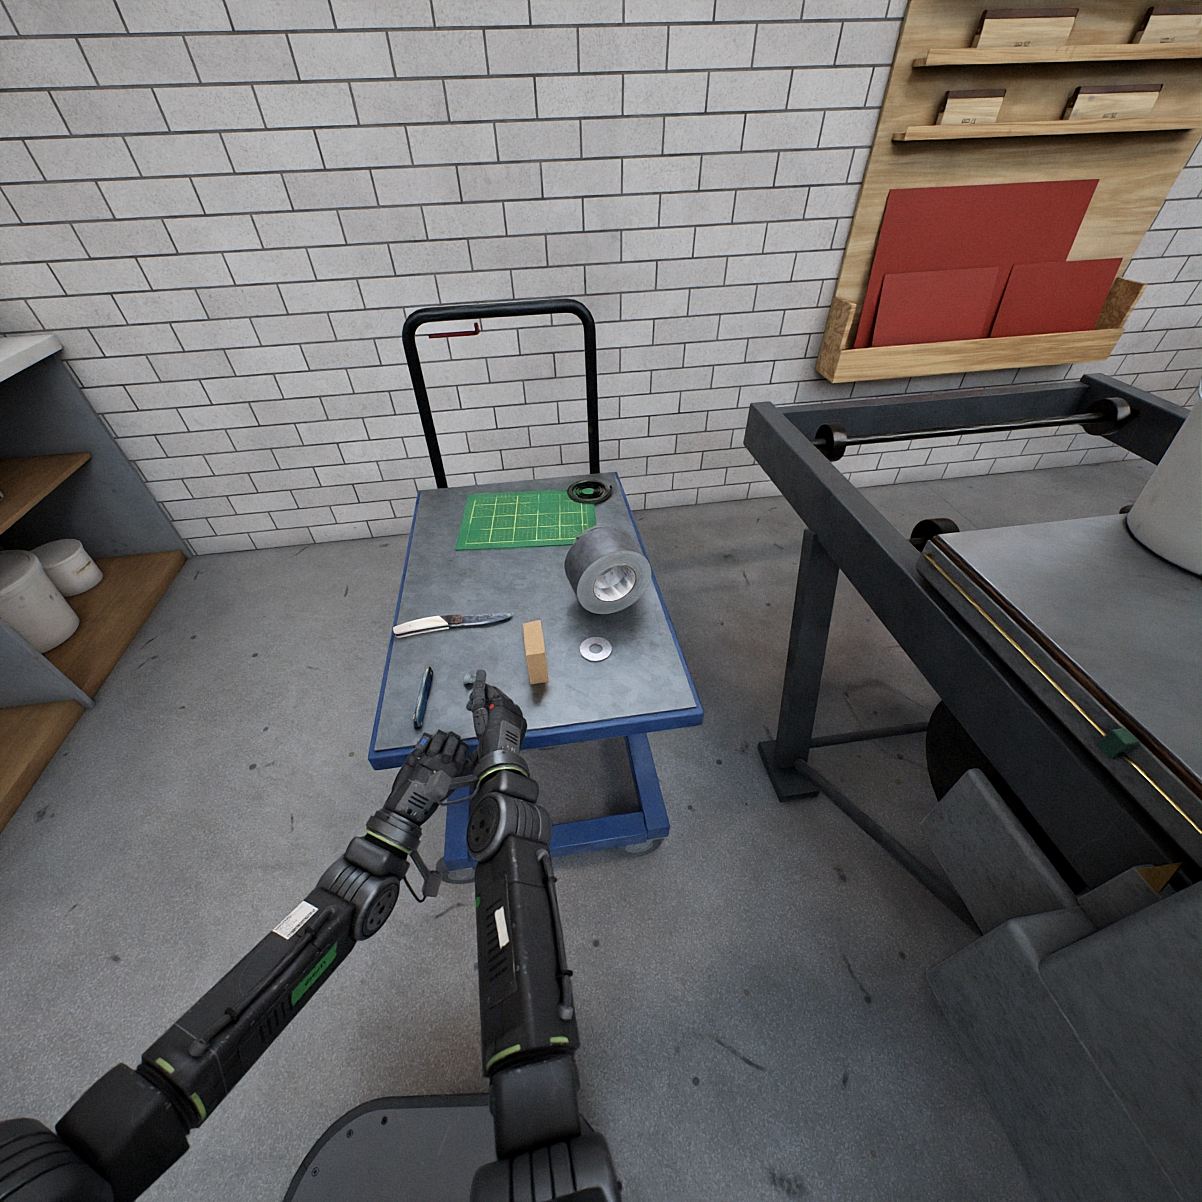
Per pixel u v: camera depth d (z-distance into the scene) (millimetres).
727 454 2202
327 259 1566
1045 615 648
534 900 476
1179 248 1899
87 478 1875
